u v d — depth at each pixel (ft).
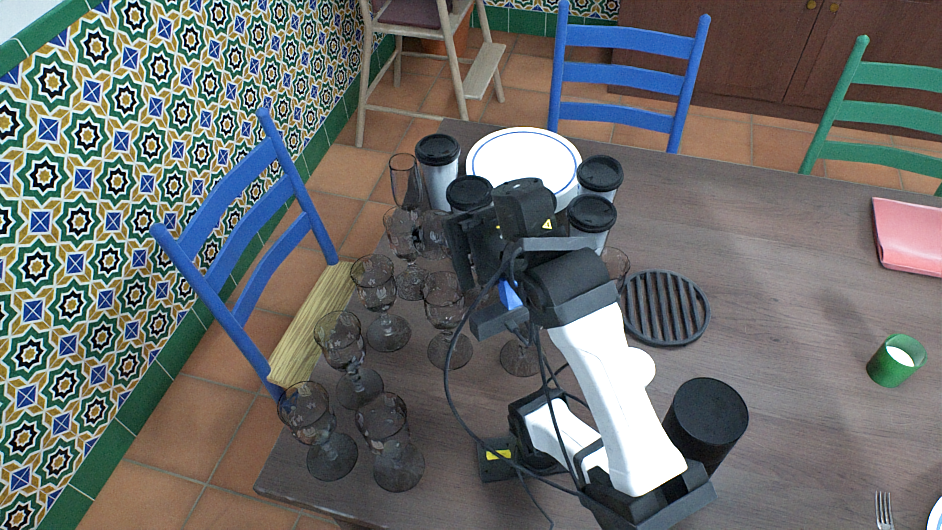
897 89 8.123
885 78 4.919
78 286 4.963
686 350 3.652
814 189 4.514
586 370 1.950
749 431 3.318
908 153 5.267
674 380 3.526
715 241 4.202
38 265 4.564
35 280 4.564
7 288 4.353
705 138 8.741
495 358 3.641
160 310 5.979
